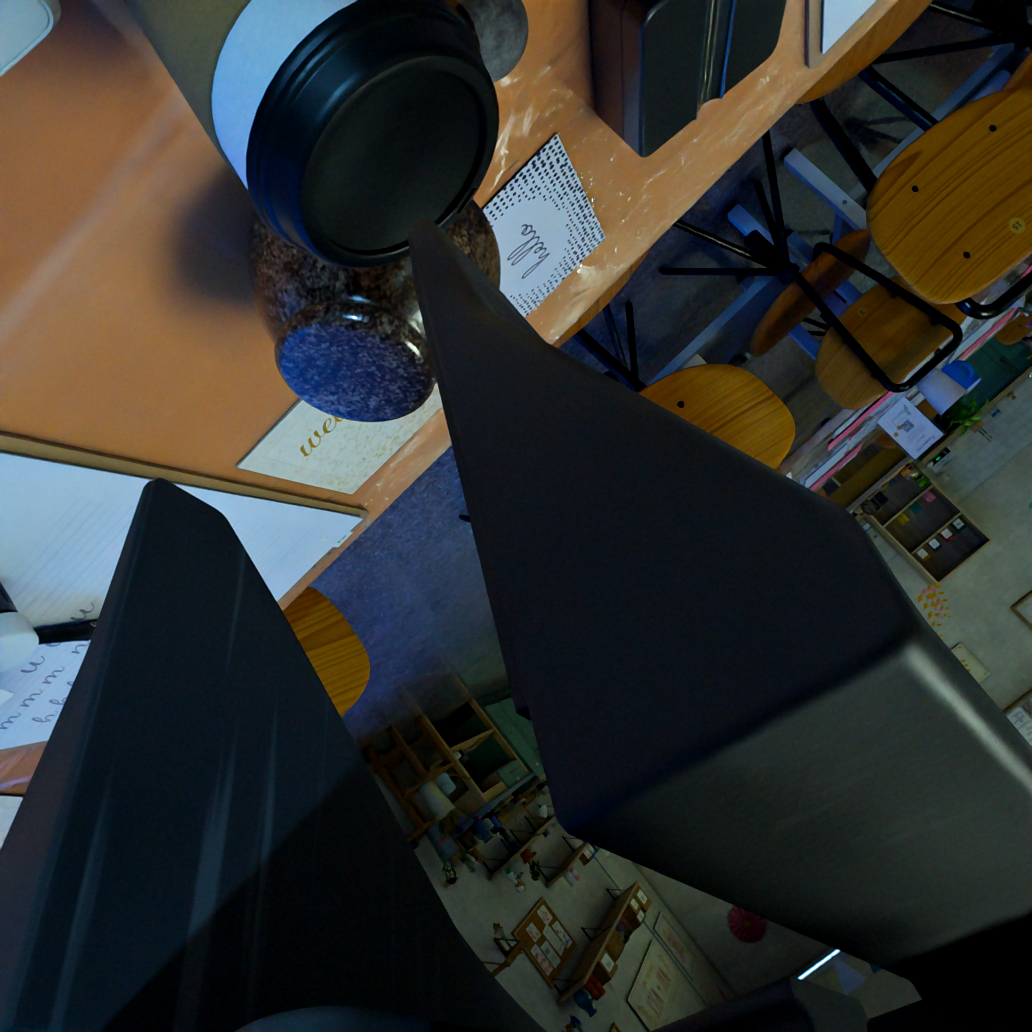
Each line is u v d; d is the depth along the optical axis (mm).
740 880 52
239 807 101
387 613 3574
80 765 89
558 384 63
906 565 7944
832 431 2195
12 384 315
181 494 122
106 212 285
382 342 293
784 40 492
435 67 181
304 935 99
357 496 590
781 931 8072
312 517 555
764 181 2654
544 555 55
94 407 352
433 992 110
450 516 3147
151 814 92
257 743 108
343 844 111
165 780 95
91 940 80
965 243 1149
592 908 7134
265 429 449
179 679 104
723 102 501
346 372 308
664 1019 6674
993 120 1189
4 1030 72
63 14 229
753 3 376
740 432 1243
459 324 79
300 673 121
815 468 2659
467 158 212
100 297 310
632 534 51
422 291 89
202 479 440
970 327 2462
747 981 8138
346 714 4504
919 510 7699
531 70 369
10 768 562
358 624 3428
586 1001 5695
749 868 51
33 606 424
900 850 53
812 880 54
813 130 2599
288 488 516
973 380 2810
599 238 527
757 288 2577
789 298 2202
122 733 94
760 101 530
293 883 102
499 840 6724
